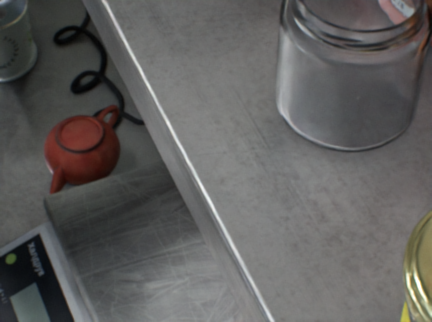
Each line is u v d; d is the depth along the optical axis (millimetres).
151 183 1229
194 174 486
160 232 1188
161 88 517
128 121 1423
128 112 1432
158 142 526
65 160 1295
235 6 552
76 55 1495
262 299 446
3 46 1423
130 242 1179
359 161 491
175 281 1149
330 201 477
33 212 1331
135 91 541
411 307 364
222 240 471
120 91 1455
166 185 1228
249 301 458
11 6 1478
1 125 1416
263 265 456
